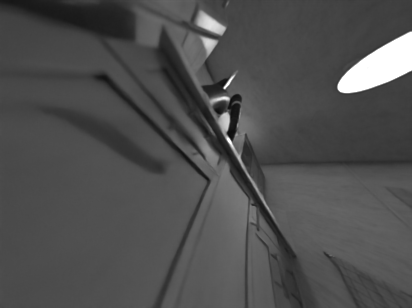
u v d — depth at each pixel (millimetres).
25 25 127
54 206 117
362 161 1713
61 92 132
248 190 563
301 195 1710
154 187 184
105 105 154
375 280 1098
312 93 1330
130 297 151
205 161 301
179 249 205
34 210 111
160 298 174
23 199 109
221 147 396
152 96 203
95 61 153
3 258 105
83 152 132
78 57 143
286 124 1678
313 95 1340
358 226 1320
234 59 1376
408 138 1412
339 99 1306
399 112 1284
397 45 891
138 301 157
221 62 1451
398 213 1308
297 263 1316
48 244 115
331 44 1096
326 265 1240
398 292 1054
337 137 1578
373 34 1037
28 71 124
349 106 1326
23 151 112
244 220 468
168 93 244
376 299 1062
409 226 1240
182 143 242
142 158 176
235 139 1635
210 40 499
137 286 156
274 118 1681
